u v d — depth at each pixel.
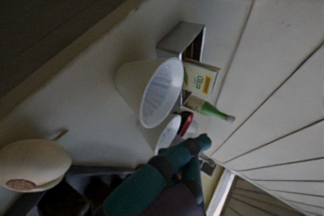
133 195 0.076
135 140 0.339
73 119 0.168
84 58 0.147
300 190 0.894
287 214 1.896
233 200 3.833
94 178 0.254
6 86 0.211
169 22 0.245
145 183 0.082
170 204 0.077
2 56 0.262
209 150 1.373
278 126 0.522
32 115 0.129
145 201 0.076
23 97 0.122
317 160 0.546
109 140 0.248
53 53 0.236
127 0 0.189
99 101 0.190
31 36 0.285
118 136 0.267
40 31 0.290
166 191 0.084
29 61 0.236
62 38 0.258
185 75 0.274
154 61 0.157
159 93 0.230
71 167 0.185
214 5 0.315
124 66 0.186
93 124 0.199
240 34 0.337
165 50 0.231
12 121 0.119
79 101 0.164
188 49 0.279
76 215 0.169
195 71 0.249
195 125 0.727
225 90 0.522
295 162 0.656
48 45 0.253
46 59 0.230
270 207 2.285
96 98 0.183
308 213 1.185
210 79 0.243
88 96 0.171
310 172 0.652
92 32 0.160
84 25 0.270
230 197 4.268
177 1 0.238
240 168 1.269
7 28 0.328
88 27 0.263
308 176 0.695
